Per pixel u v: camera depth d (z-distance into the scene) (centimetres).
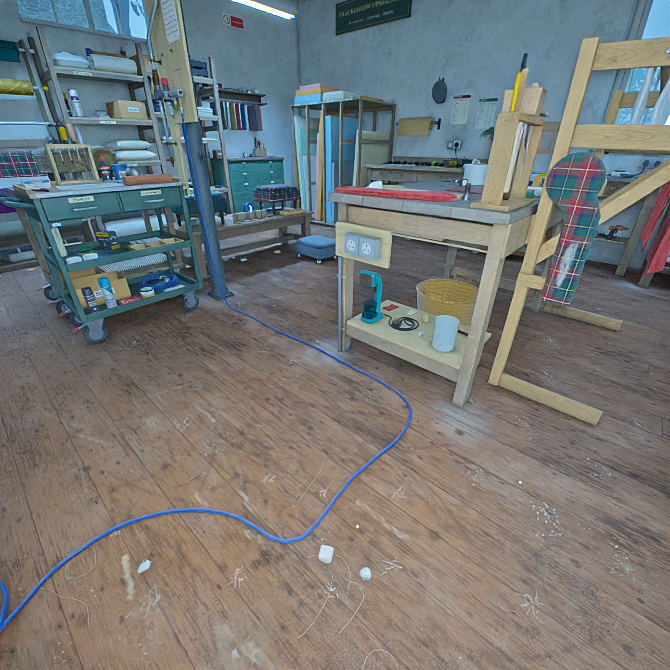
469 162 382.6
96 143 357.5
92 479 114.2
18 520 100.4
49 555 91.8
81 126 342.9
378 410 147.0
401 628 78.9
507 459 123.7
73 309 190.9
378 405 149.9
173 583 86.8
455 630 78.5
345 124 446.1
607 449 127.6
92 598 83.0
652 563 90.8
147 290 206.5
